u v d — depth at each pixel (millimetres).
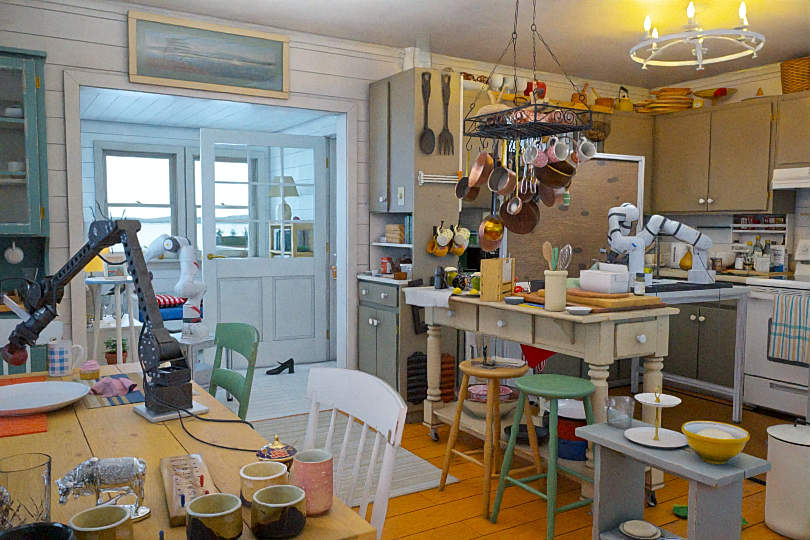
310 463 1140
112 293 4795
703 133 5227
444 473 3156
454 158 4245
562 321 2834
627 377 5204
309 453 1204
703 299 4014
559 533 2750
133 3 3741
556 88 5435
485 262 3156
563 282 2810
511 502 3052
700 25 4088
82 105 5533
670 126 5478
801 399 4263
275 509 1059
